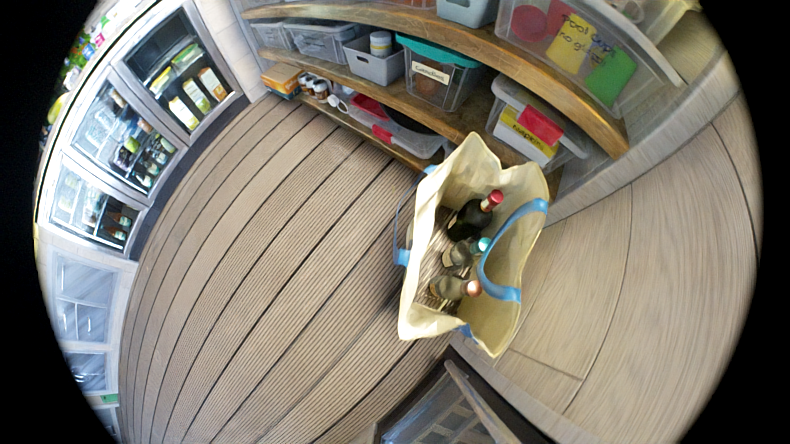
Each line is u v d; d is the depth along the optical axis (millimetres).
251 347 544
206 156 840
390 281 657
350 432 446
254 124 902
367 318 613
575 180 366
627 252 176
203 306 577
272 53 661
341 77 570
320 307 621
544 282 360
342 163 821
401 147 777
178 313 540
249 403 444
